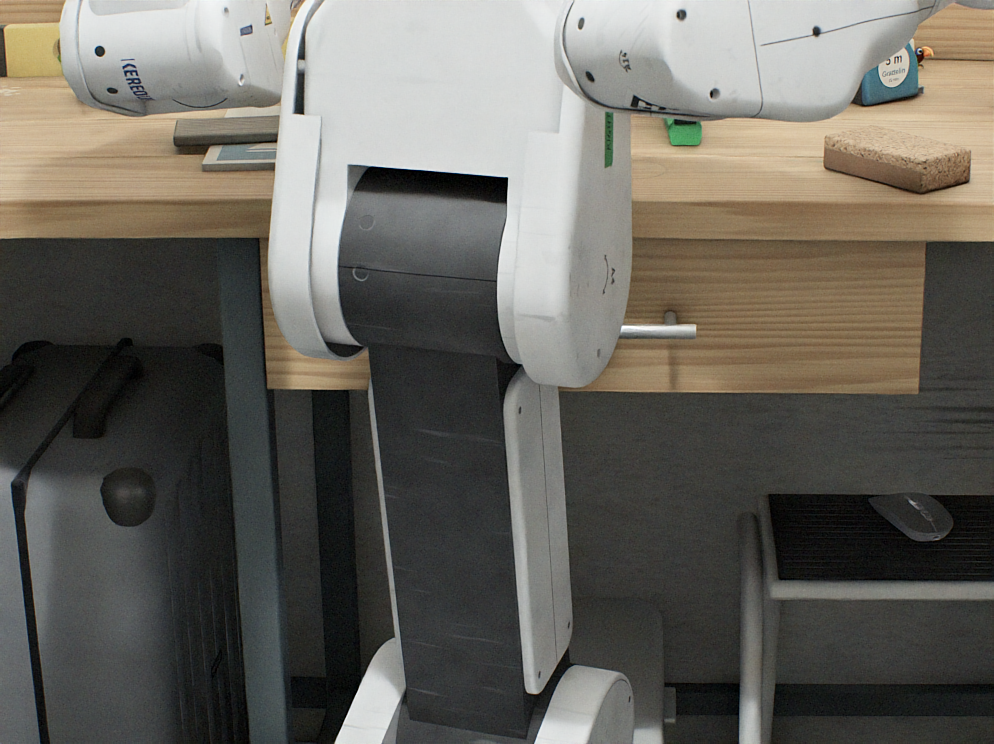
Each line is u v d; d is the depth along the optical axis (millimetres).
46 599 2010
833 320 1795
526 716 1671
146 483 1983
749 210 1746
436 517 1602
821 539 2155
